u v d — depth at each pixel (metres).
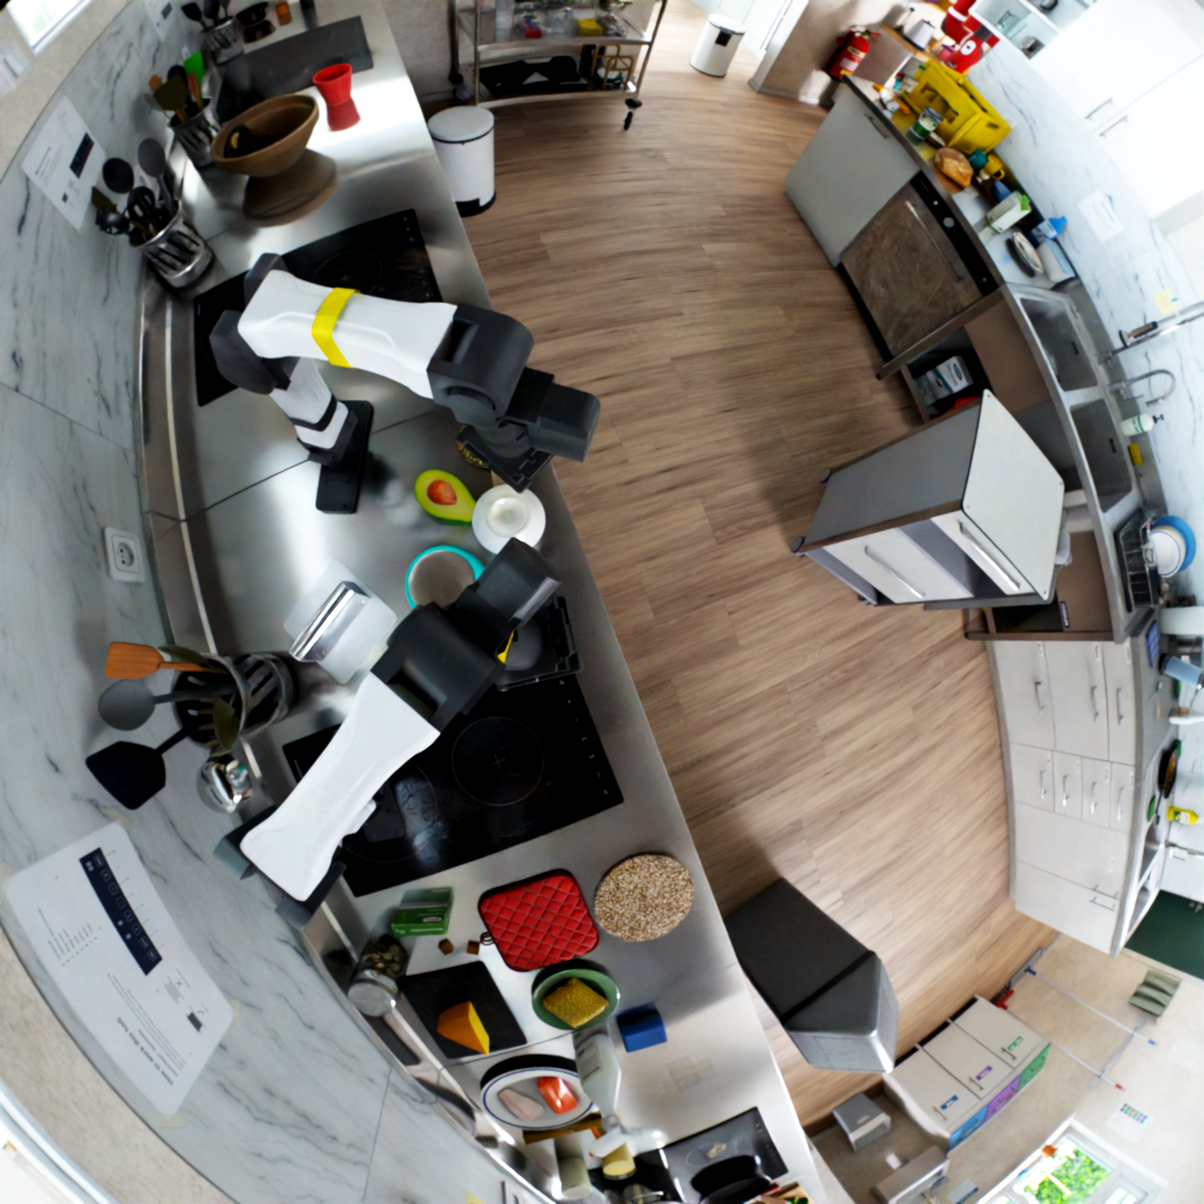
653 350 1.740
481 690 0.335
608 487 1.687
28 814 0.223
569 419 0.381
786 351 1.857
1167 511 1.167
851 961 1.179
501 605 0.366
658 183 1.788
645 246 1.756
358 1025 0.589
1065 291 1.225
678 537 1.729
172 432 0.650
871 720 1.869
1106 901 1.316
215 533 0.672
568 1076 0.730
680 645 1.717
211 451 0.671
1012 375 1.287
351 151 0.718
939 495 1.068
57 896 0.216
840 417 1.894
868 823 1.859
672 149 1.817
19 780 0.226
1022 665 1.764
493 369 0.321
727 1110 0.812
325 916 0.671
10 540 0.273
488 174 1.463
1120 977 1.517
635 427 1.714
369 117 0.724
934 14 1.016
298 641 0.625
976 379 1.856
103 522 0.459
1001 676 1.908
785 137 1.979
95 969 0.215
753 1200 0.824
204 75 0.567
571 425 0.381
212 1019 0.326
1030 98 0.756
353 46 0.699
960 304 1.386
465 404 0.339
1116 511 1.193
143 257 0.535
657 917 0.786
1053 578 1.077
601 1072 0.655
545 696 0.769
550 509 0.785
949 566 1.256
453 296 0.763
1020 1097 1.279
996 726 2.041
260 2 0.541
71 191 0.264
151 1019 0.244
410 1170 0.417
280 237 0.692
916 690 1.924
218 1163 0.174
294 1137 0.297
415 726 0.311
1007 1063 1.408
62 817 0.268
